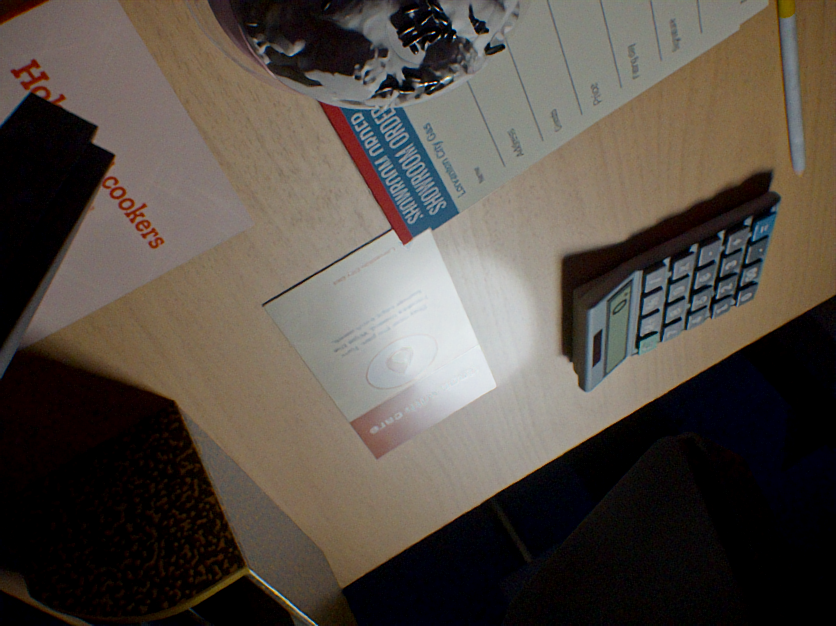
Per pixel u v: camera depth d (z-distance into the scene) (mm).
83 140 76
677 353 824
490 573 3106
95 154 78
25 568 535
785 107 641
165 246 477
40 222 67
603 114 548
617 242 663
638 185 627
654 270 676
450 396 702
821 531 4531
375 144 485
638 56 528
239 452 633
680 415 2912
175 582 510
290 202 498
